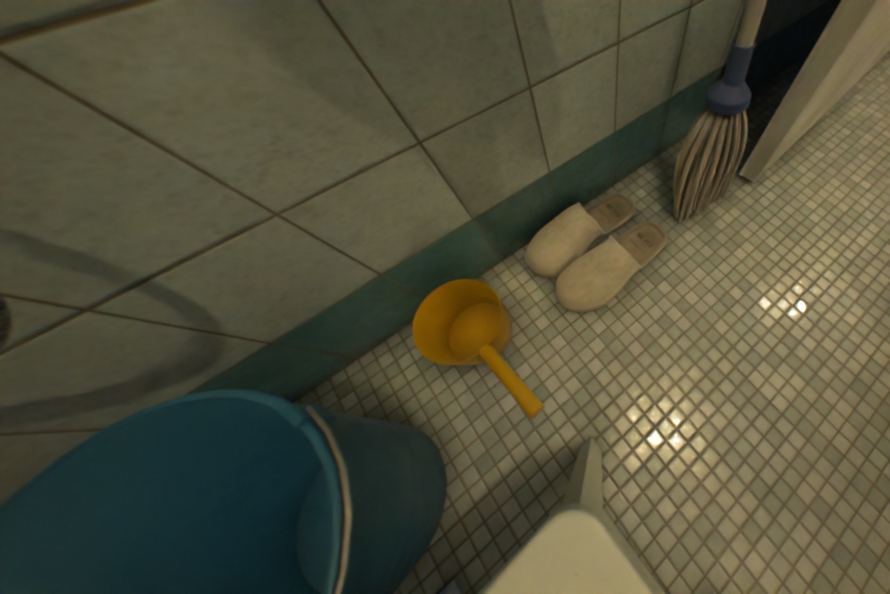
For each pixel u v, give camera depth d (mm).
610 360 523
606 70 433
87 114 185
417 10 252
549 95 399
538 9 314
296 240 317
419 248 436
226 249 281
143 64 185
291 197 286
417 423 479
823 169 713
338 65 244
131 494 283
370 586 261
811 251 618
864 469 458
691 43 516
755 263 605
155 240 245
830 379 513
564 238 556
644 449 467
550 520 217
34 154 183
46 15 157
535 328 546
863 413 491
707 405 494
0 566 230
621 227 639
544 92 390
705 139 504
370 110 279
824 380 512
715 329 548
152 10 175
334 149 282
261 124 238
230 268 295
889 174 708
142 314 274
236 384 393
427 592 396
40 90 170
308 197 296
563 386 505
